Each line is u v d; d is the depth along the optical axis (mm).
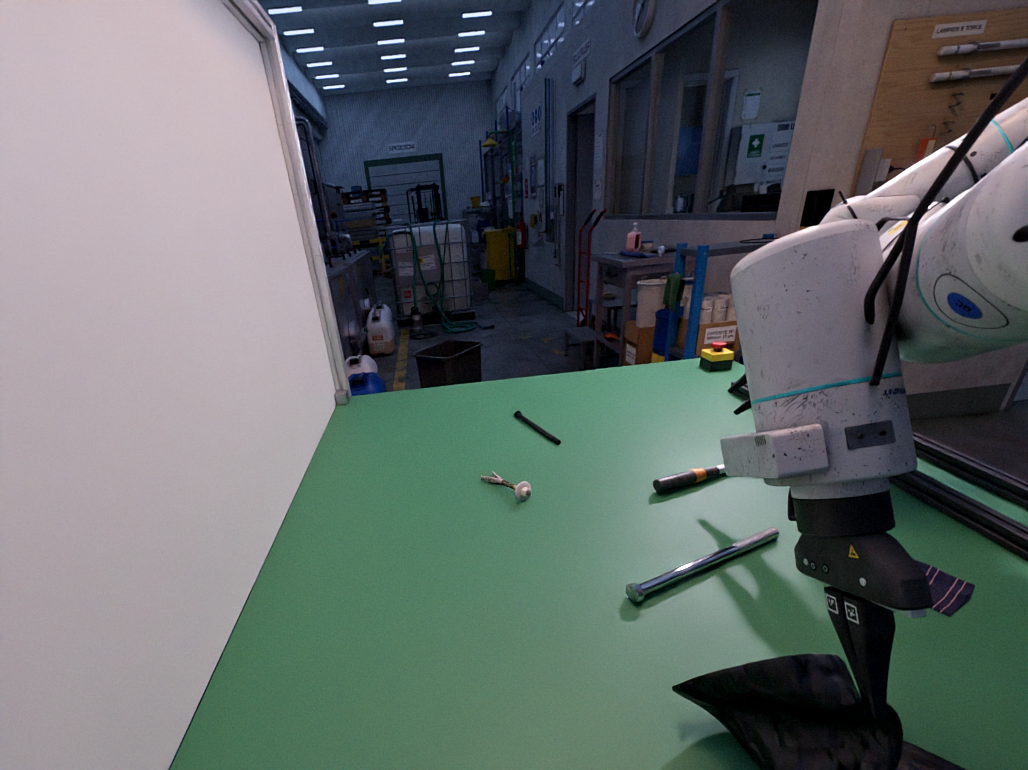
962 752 472
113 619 474
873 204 870
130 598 502
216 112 865
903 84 1916
